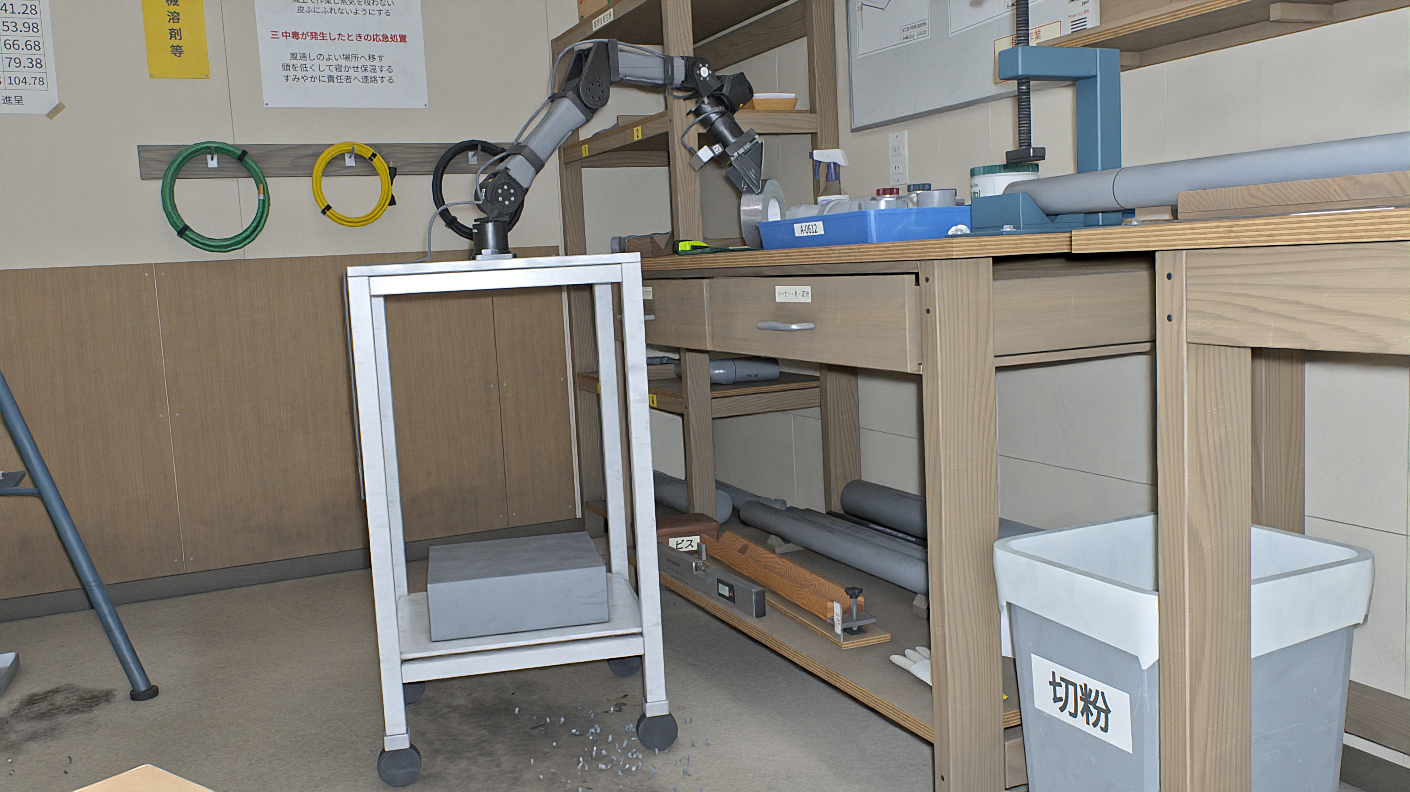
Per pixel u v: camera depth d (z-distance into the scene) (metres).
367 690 2.438
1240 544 1.185
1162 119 2.021
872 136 2.835
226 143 3.184
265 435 3.324
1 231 3.030
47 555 3.124
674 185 2.811
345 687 2.463
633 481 2.007
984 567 1.556
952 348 1.508
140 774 0.787
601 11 3.156
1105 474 2.225
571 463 3.703
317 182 3.270
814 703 2.240
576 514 3.732
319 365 3.369
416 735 2.185
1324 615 1.335
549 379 3.651
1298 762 1.368
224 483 3.290
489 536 3.614
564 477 3.697
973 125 2.485
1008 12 2.337
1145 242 1.127
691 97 2.332
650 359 3.680
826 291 1.702
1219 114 1.912
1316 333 1.002
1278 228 0.992
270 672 2.583
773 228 1.860
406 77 3.410
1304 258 1.006
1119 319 1.673
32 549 3.108
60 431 3.113
